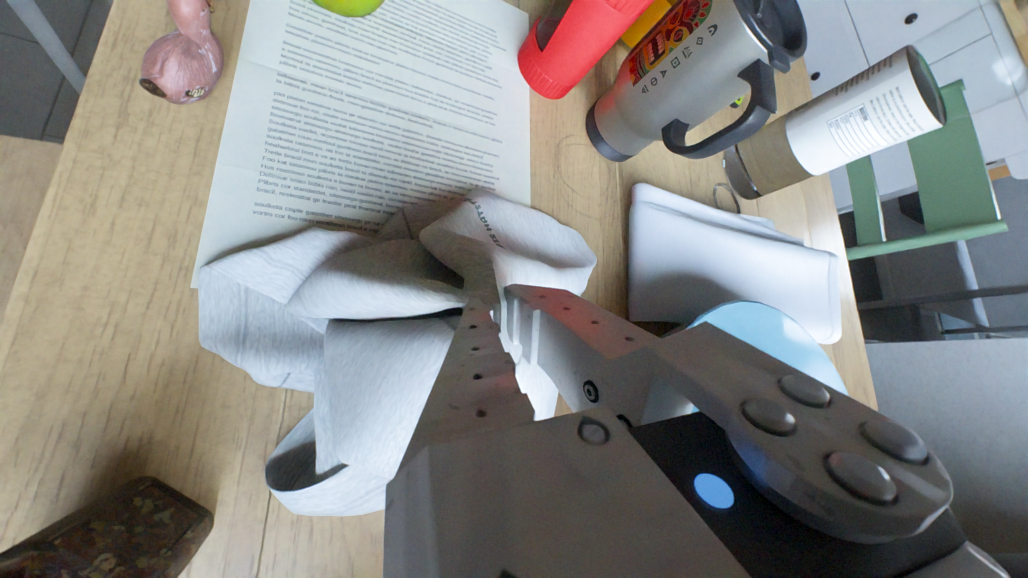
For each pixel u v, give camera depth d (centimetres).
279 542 18.5
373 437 14.1
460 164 27.8
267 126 22.1
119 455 16.5
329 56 24.8
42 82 72.3
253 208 20.9
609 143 33.6
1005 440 82.9
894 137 32.8
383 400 13.5
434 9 29.6
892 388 100.6
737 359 5.8
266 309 20.1
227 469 18.1
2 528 14.6
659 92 26.9
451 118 28.2
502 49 32.1
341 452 15.3
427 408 6.1
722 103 26.5
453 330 11.9
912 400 96.9
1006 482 82.1
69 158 17.8
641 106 28.5
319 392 18.9
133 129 19.2
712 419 5.2
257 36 22.9
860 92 32.7
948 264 244.5
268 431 19.2
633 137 32.1
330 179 23.2
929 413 93.8
